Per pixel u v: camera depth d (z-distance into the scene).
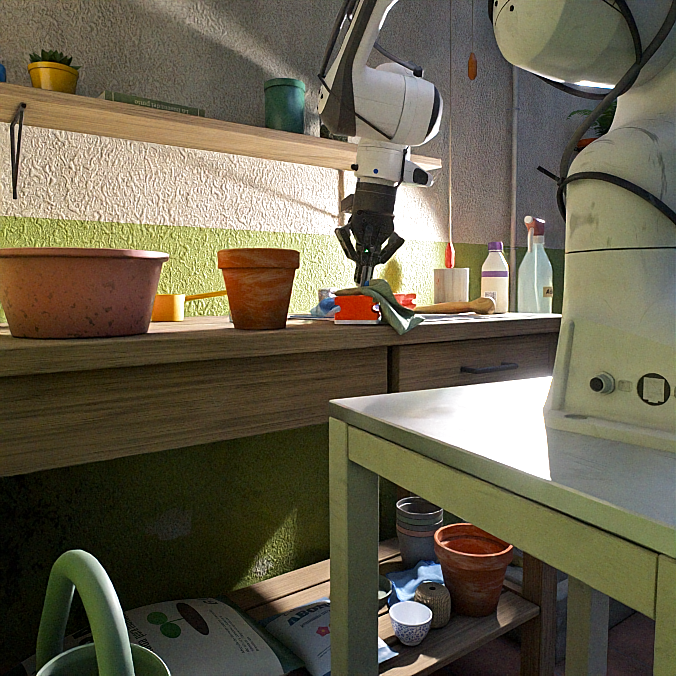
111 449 0.717
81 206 1.160
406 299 1.342
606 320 0.448
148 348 0.703
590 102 2.172
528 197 1.988
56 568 0.434
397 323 0.922
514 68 1.871
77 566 0.408
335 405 0.570
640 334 0.425
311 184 1.473
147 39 1.215
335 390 0.913
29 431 0.662
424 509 1.502
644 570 0.284
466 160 1.799
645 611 0.284
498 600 1.254
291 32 1.414
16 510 1.123
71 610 1.193
